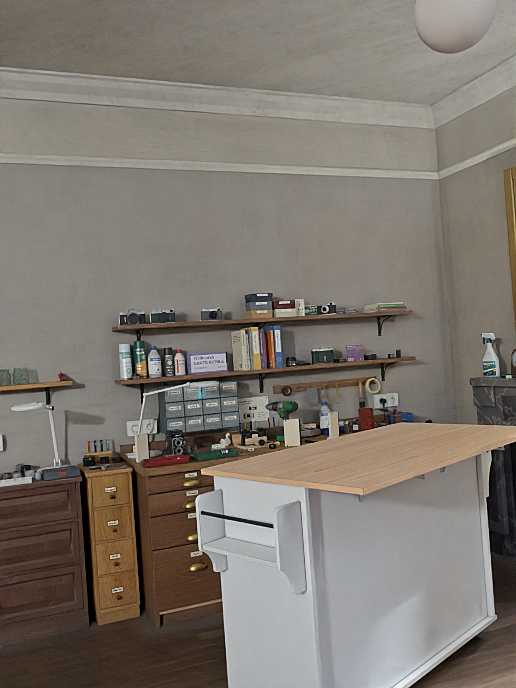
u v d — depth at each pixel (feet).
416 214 14.802
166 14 9.963
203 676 8.751
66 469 10.705
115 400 12.160
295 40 11.103
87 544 11.288
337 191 14.070
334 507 6.995
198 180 12.920
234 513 7.296
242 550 6.867
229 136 13.197
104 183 12.236
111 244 12.241
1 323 11.480
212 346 12.898
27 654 9.799
